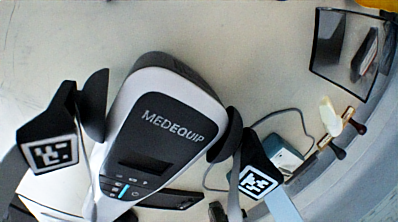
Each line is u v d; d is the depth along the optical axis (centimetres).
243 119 15.8
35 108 9.3
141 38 9.2
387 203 10.7
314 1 9.6
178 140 7.3
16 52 6.3
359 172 21.3
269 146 17.2
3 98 7.4
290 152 17.8
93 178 8.0
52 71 8.4
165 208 23.3
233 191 5.1
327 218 23.0
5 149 10.0
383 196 12.6
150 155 7.5
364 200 16.8
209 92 7.4
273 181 5.4
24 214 47.7
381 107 19.3
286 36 11.3
